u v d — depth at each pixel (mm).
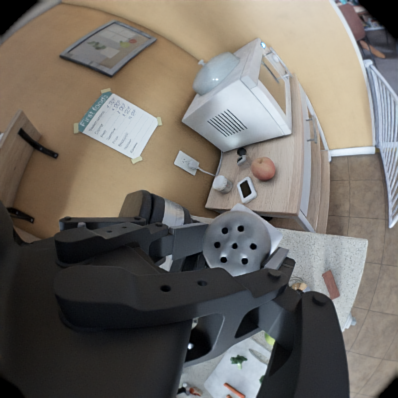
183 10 333
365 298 463
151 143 573
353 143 719
